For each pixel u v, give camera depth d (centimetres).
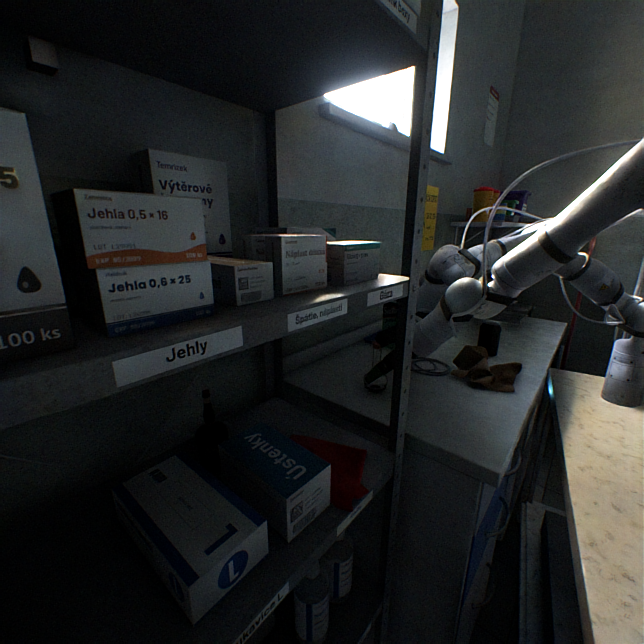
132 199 25.0
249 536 44.1
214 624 39.9
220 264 36.9
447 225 179.0
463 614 76.8
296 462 55.1
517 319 137.7
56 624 39.7
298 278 43.2
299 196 91.6
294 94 62.7
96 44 45.9
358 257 51.4
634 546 58.2
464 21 149.1
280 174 85.1
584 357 228.7
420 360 108.6
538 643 96.6
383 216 127.2
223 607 41.6
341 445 71.3
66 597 42.6
